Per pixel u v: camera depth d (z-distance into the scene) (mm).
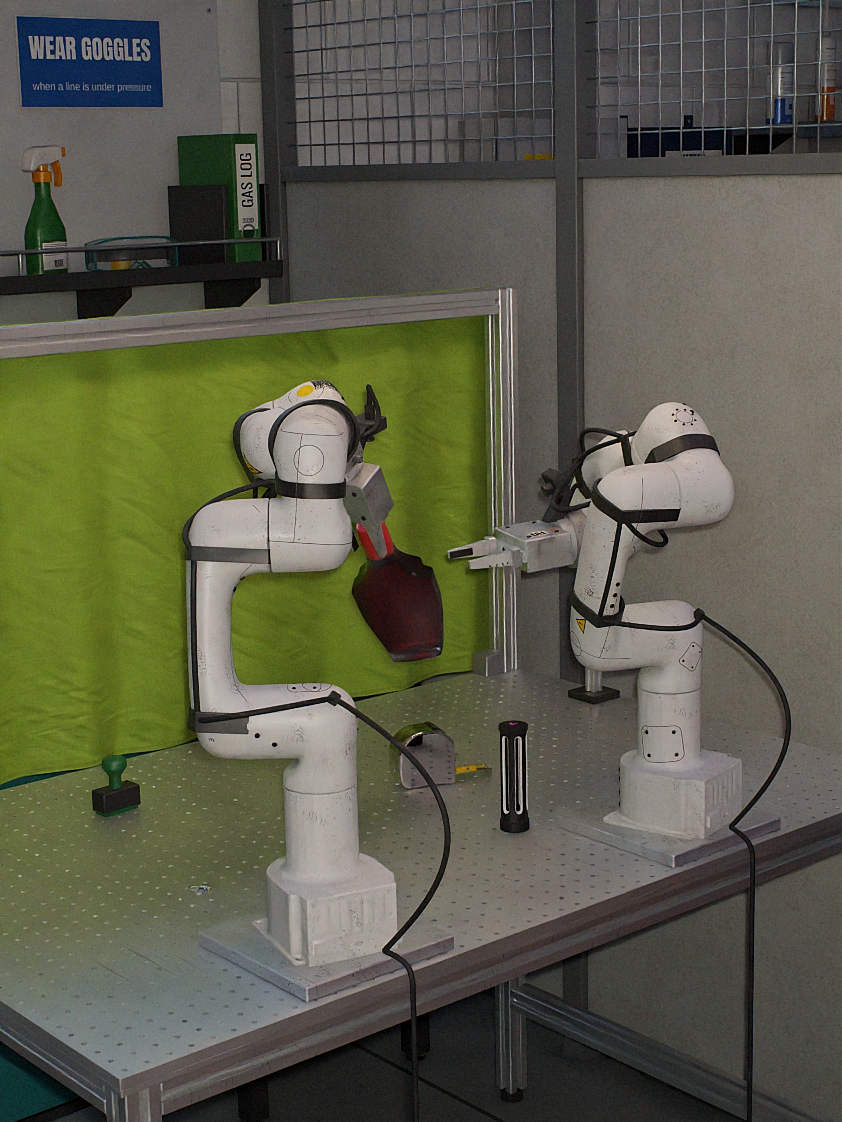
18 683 2691
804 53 4868
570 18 3127
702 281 3017
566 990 3492
